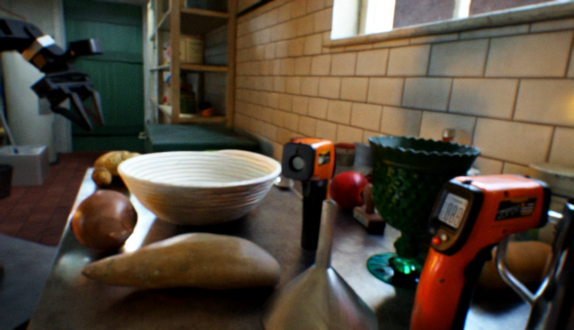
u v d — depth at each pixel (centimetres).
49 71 72.0
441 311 29.8
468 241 28.4
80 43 69.8
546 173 46.7
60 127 498.0
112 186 71.4
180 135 176.8
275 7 170.3
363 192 58.6
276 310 32.3
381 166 41.2
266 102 184.2
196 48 232.7
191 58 232.7
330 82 126.5
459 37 77.8
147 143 195.7
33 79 405.1
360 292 39.8
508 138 68.3
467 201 28.4
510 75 67.6
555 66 60.6
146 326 32.1
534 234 48.3
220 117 240.8
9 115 408.9
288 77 158.8
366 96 108.2
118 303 35.1
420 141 47.4
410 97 91.4
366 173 92.0
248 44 208.2
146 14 509.3
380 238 54.8
